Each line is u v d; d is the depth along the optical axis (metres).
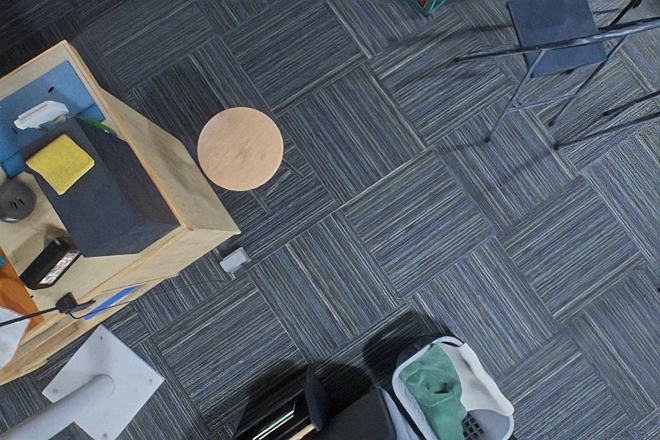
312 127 1.839
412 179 1.816
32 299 0.903
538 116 1.856
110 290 1.192
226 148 1.213
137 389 1.689
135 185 0.808
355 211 1.797
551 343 1.740
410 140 1.837
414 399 1.630
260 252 1.772
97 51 1.871
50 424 1.301
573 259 1.783
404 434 1.211
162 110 1.841
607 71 1.885
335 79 1.866
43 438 1.265
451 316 1.749
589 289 1.768
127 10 1.895
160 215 0.834
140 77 1.858
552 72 1.397
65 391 1.685
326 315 1.745
